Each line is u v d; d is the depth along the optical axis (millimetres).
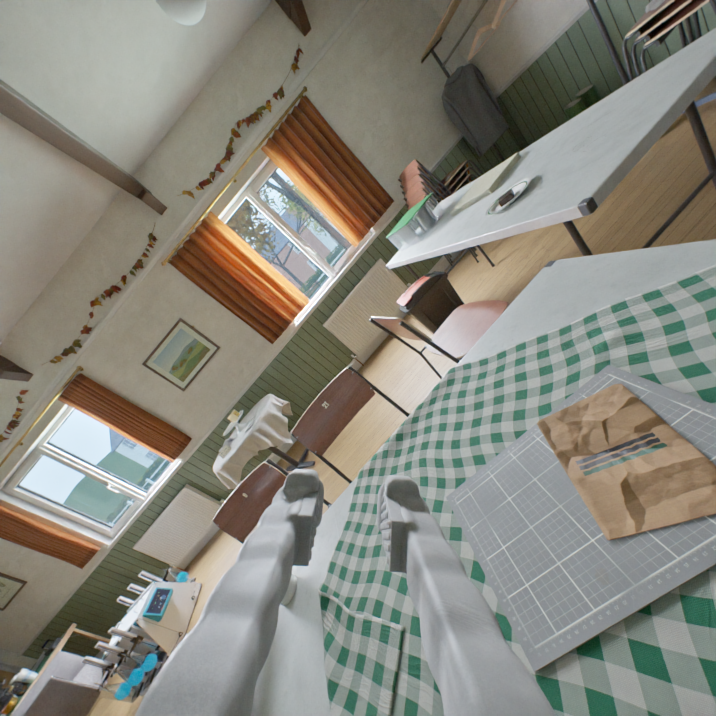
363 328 3344
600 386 445
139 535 3471
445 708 53
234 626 56
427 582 74
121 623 2597
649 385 396
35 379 2856
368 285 3240
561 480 403
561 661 298
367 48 2776
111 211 2661
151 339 2990
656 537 301
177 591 2746
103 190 2468
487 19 2580
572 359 516
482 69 2938
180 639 2477
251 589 66
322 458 1306
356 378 1268
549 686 294
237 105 2669
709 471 301
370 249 3234
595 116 1138
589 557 331
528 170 1326
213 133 2682
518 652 327
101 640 3389
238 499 1325
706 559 269
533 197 1093
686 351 391
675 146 1766
